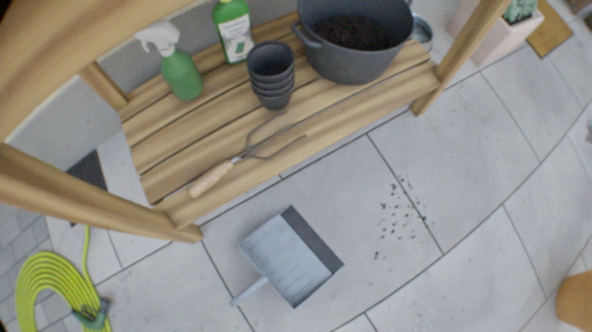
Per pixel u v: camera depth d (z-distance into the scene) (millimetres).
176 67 583
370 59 589
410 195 888
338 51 577
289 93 635
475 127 966
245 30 635
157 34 487
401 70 755
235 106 704
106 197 370
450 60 667
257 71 620
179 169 656
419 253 840
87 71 511
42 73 143
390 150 925
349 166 906
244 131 687
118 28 165
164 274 791
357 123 704
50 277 731
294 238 836
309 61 726
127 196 849
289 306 786
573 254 843
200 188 617
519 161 940
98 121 793
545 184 920
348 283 811
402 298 801
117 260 790
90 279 756
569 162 956
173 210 629
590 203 908
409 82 745
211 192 645
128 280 776
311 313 783
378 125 953
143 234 510
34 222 794
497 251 846
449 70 692
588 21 1267
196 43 793
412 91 737
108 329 706
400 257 836
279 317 776
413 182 900
